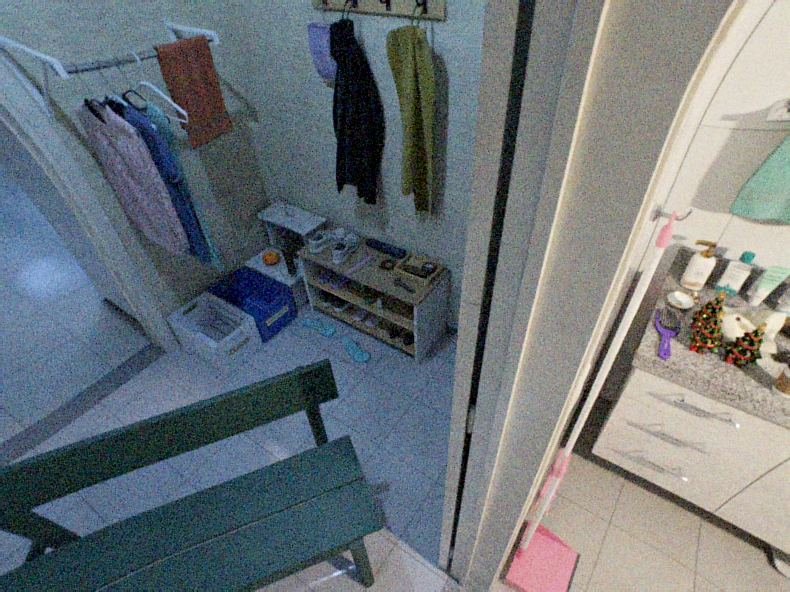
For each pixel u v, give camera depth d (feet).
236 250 8.882
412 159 6.182
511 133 1.878
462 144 6.011
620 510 5.960
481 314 2.449
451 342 8.313
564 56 1.411
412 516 6.030
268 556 4.353
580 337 2.059
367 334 8.544
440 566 5.497
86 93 5.824
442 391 7.508
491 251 2.197
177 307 8.231
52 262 10.675
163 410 7.435
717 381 4.089
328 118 7.136
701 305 4.829
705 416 4.450
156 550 4.425
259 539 4.475
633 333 6.209
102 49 5.816
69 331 8.904
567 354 2.168
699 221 4.848
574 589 5.304
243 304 9.289
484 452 3.196
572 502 6.077
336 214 8.465
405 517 6.023
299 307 9.054
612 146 1.489
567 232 1.779
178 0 6.315
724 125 4.244
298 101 7.293
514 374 2.433
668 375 4.338
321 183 8.183
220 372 7.994
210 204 7.991
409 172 6.316
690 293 4.950
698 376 4.146
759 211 4.234
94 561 4.396
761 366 4.198
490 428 2.962
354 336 8.519
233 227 8.608
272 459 6.720
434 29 5.294
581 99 1.426
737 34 2.199
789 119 3.853
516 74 1.661
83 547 4.496
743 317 4.629
